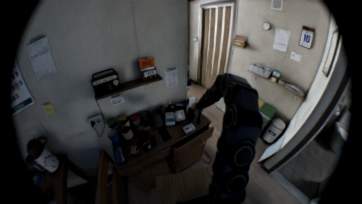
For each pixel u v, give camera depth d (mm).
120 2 445
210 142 1548
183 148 708
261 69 1271
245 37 1483
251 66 1472
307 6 522
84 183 846
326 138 1064
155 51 727
